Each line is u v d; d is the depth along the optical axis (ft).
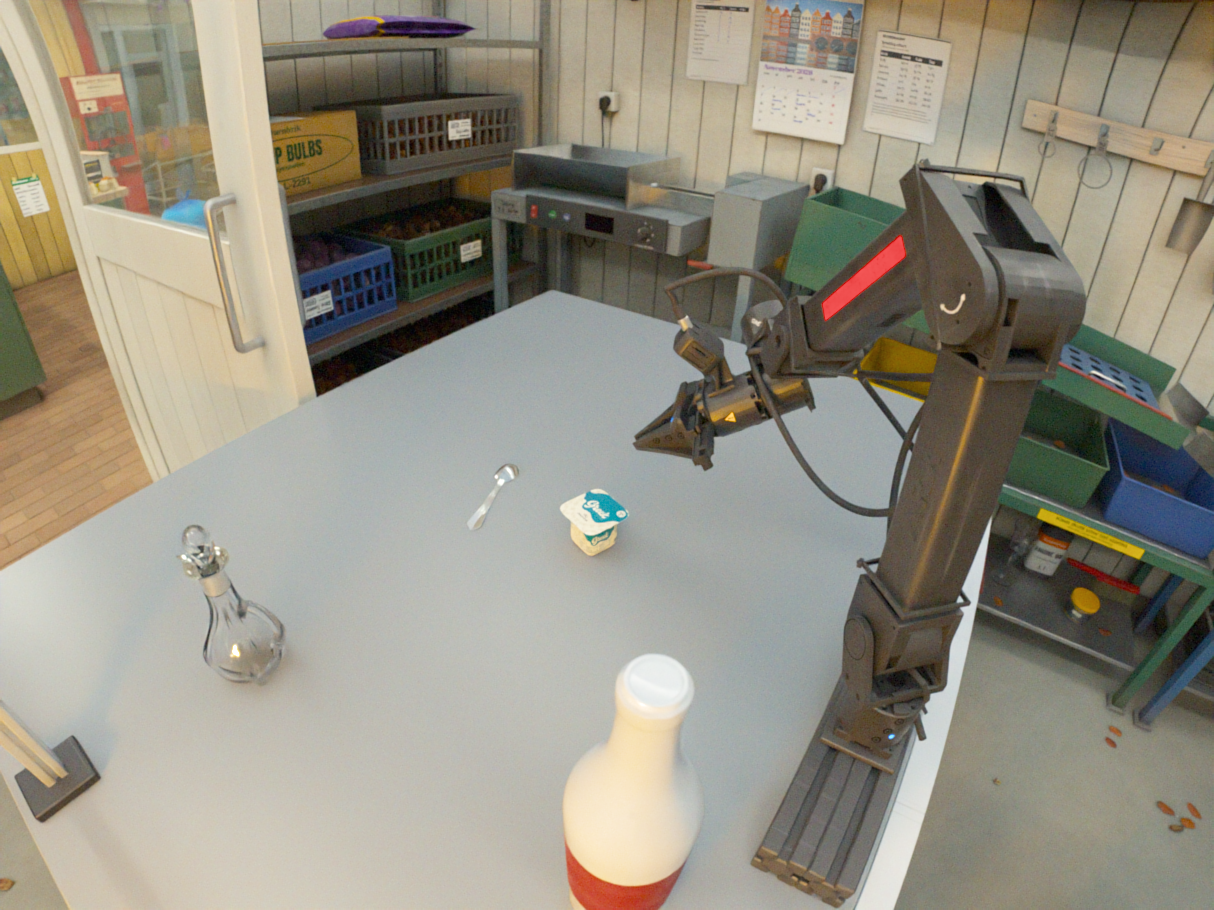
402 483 2.731
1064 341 1.049
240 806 1.490
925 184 1.100
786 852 1.403
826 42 5.148
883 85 5.145
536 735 1.778
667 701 0.856
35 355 8.249
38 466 7.192
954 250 1.047
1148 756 4.479
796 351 1.815
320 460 2.840
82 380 9.243
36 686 1.678
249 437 2.969
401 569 2.302
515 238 7.775
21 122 12.688
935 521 1.253
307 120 4.929
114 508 2.454
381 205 7.777
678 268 7.348
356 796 1.568
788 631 2.147
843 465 3.018
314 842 1.442
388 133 5.832
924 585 1.331
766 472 2.936
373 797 1.572
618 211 5.678
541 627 2.119
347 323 6.061
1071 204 4.707
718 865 1.474
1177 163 3.987
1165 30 3.683
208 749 1.616
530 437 3.082
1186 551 4.162
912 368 6.043
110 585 2.088
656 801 0.963
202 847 1.374
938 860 3.928
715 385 2.173
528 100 7.295
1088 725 4.811
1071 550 6.130
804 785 1.535
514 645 2.049
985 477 1.204
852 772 1.563
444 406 3.290
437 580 2.269
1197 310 4.412
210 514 2.476
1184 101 3.810
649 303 7.805
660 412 3.342
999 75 4.535
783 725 1.834
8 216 12.651
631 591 2.278
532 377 3.599
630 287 7.845
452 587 2.245
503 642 2.056
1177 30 3.648
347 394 3.356
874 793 1.509
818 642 2.108
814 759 1.599
